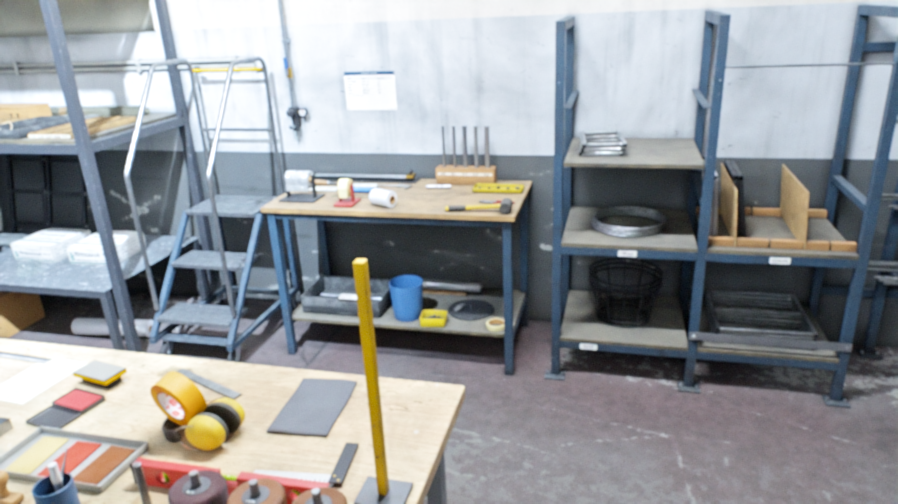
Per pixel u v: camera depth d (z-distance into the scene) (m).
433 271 3.921
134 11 3.951
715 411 2.966
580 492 2.524
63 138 3.232
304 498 1.141
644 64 3.217
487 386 3.240
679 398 3.073
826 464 2.609
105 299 3.450
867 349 3.361
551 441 2.820
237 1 3.614
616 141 3.217
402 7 3.405
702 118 3.194
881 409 2.925
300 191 3.562
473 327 3.364
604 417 2.962
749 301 3.423
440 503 1.699
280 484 1.179
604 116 3.353
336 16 3.508
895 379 3.139
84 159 3.210
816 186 3.225
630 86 3.270
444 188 3.489
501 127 3.505
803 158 3.193
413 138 3.649
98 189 3.283
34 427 1.582
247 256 3.551
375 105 3.632
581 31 3.234
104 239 3.361
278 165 3.800
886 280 2.990
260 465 1.413
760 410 2.958
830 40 2.986
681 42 3.141
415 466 1.388
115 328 3.522
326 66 3.623
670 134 3.305
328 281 3.852
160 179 4.166
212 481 1.193
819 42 3.000
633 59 3.221
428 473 1.367
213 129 3.822
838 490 2.473
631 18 3.157
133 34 3.844
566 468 2.655
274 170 3.939
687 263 3.472
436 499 1.698
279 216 3.328
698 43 3.125
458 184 3.544
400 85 3.558
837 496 2.444
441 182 3.564
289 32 3.605
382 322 3.463
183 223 3.715
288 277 4.195
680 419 2.923
